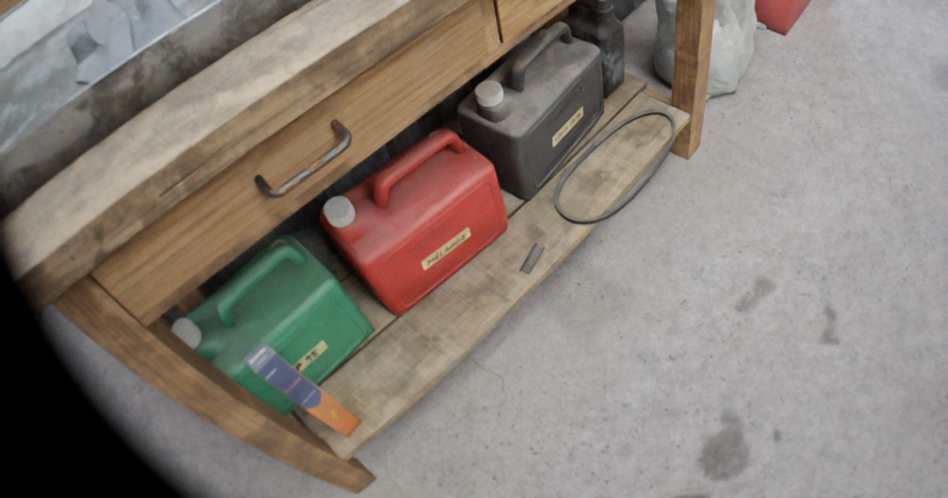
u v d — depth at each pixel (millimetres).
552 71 1165
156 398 746
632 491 742
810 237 1194
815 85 1613
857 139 1428
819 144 1427
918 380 850
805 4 1898
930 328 945
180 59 389
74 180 297
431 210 886
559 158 1189
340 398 745
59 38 449
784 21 1777
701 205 1297
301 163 487
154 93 375
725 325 1033
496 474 769
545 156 1130
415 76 585
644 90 1428
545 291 1120
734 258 1169
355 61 465
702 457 792
